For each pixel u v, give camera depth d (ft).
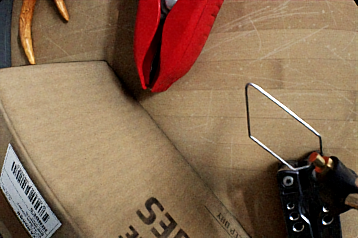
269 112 0.552
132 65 0.680
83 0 0.705
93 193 0.400
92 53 0.732
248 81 0.557
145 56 0.560
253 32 0.526
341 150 0.494
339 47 0.449
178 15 0.482
